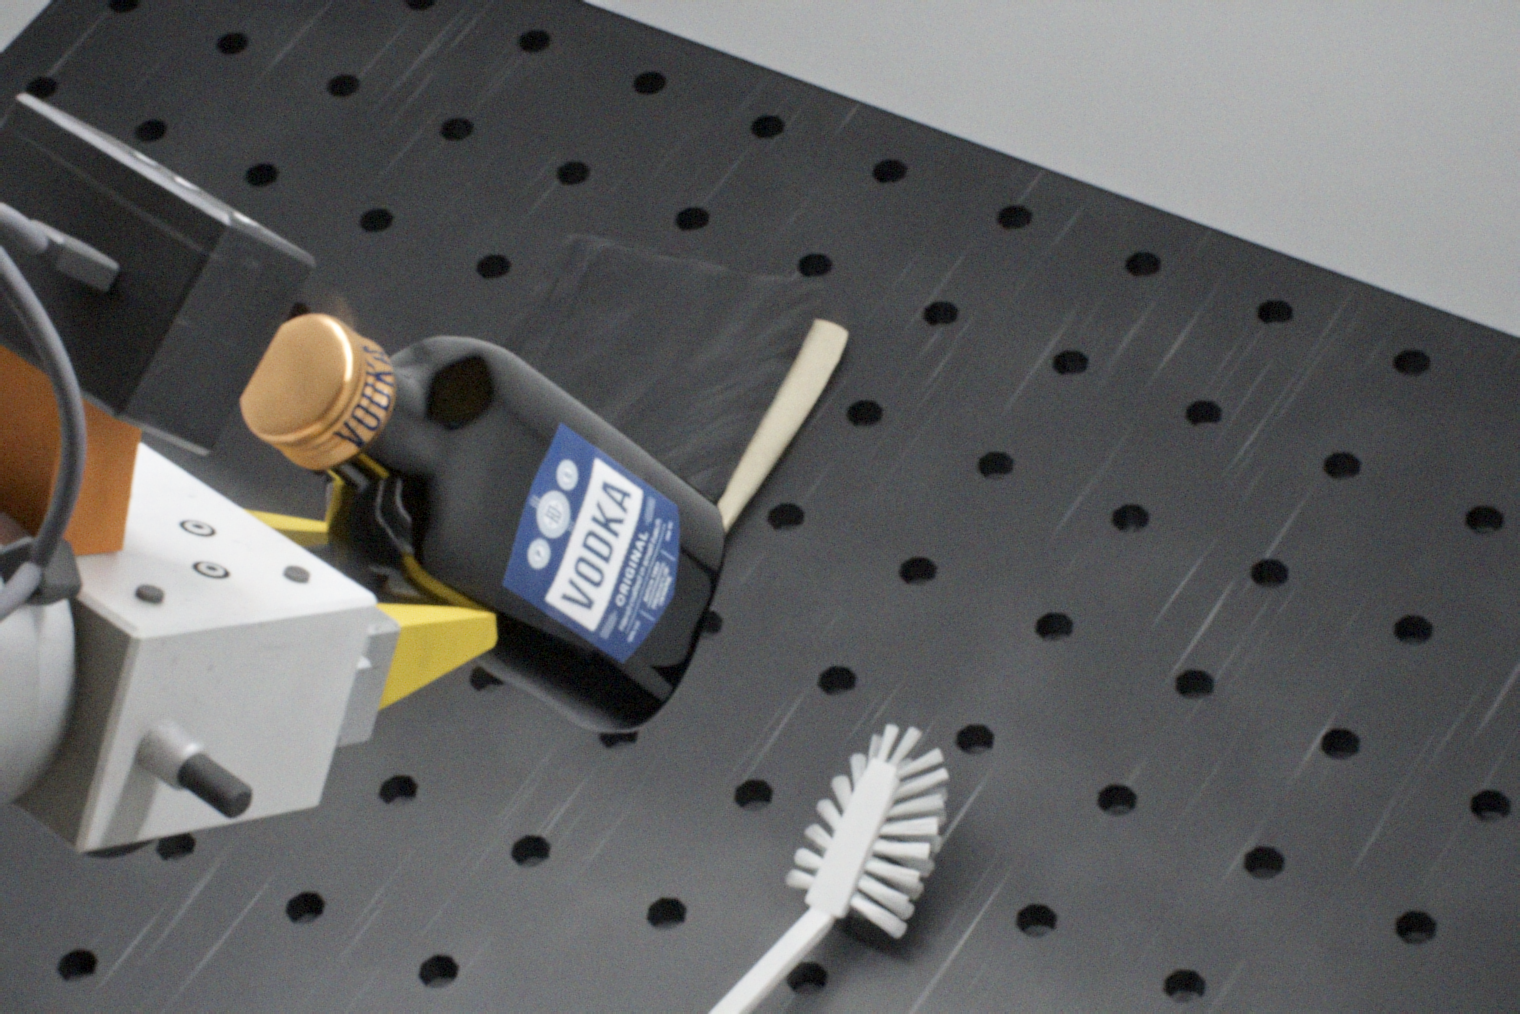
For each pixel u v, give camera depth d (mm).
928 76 1512
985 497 1418
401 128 1559
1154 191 1489
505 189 1534
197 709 877
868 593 1396
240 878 1347
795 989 1313
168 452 1467
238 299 845
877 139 1531
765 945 1310
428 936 1325
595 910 1325
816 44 1534
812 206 1513
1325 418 1425
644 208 1521
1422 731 1338
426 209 1531
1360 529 1393
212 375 850
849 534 1413
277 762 905
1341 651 1362
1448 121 1383
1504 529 1387
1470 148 1386
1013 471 1424
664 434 1438
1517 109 1361
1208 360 1447
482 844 1346
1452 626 1364
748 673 1380
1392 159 1410
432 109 1564
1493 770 1326
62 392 816
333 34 1595
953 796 1340
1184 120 1454
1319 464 1413
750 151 1534
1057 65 1469
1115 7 1431
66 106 1584
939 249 1493
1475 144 1383
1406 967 1283
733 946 1311
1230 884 1308
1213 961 1291
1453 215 1414
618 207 1522
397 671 943
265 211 1538
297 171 1550
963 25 1482
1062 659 1371
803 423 1447
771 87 1554
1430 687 1349
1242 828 1321
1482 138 1380
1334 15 1376
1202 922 1300
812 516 1420
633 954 1313
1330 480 1408
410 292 1505
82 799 868
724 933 1315
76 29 1611
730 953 1310
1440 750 1333
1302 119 1420
